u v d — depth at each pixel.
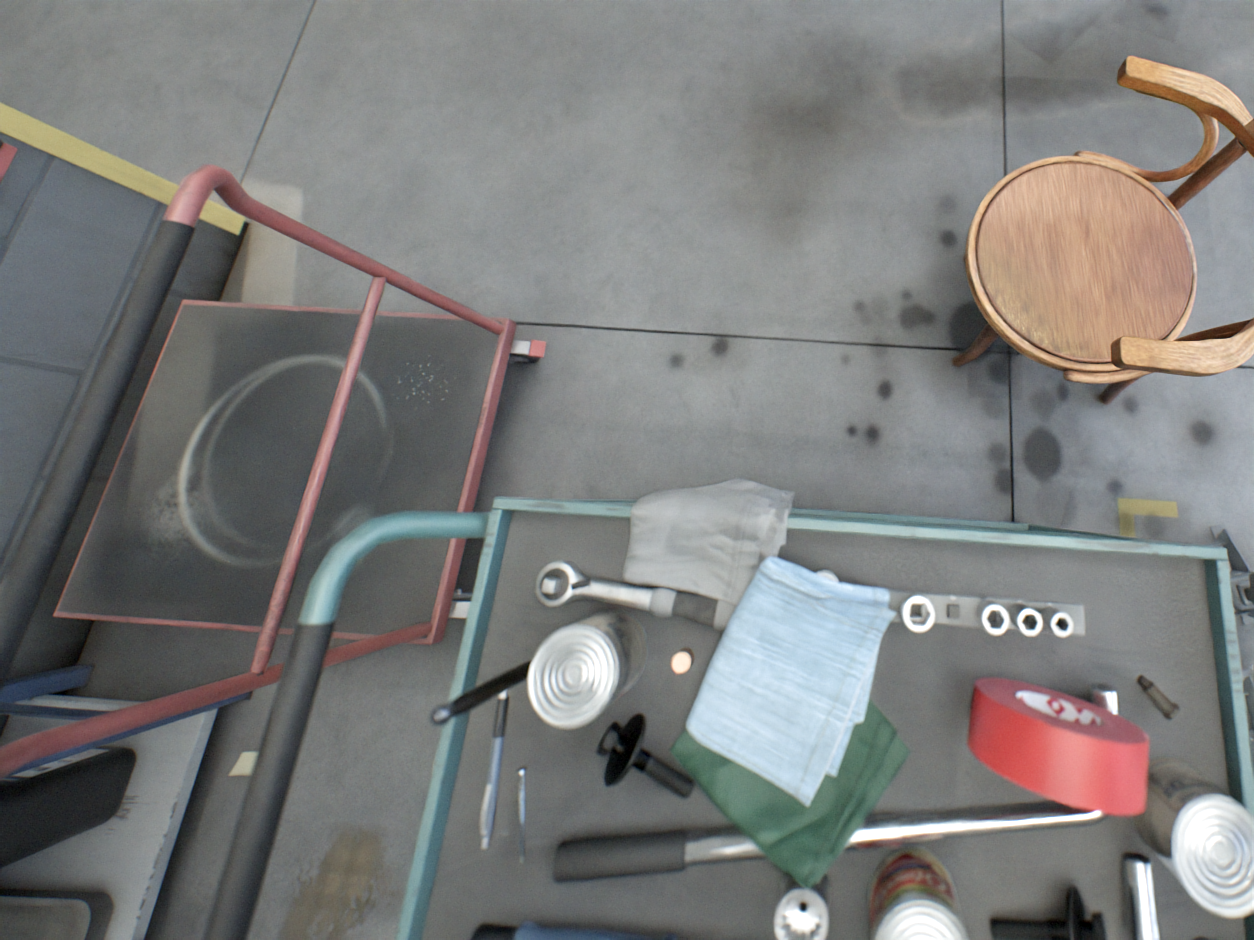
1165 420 1.591
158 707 0.774
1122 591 0.672
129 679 1.436
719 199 1.798
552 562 0.688
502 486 1.559
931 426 1.592
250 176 1.840
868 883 0.597
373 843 1.334
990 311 1.226
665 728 0.638
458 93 1.922
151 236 1.548
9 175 1.284
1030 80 1.912
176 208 0.704
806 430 1.593
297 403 1.428
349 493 1.366
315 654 0.549
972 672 0.650
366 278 1.736
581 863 0.579
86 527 1.451
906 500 1.537
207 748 1.392
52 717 1.205
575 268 1.737
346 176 1.836
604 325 1.685
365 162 1.850
